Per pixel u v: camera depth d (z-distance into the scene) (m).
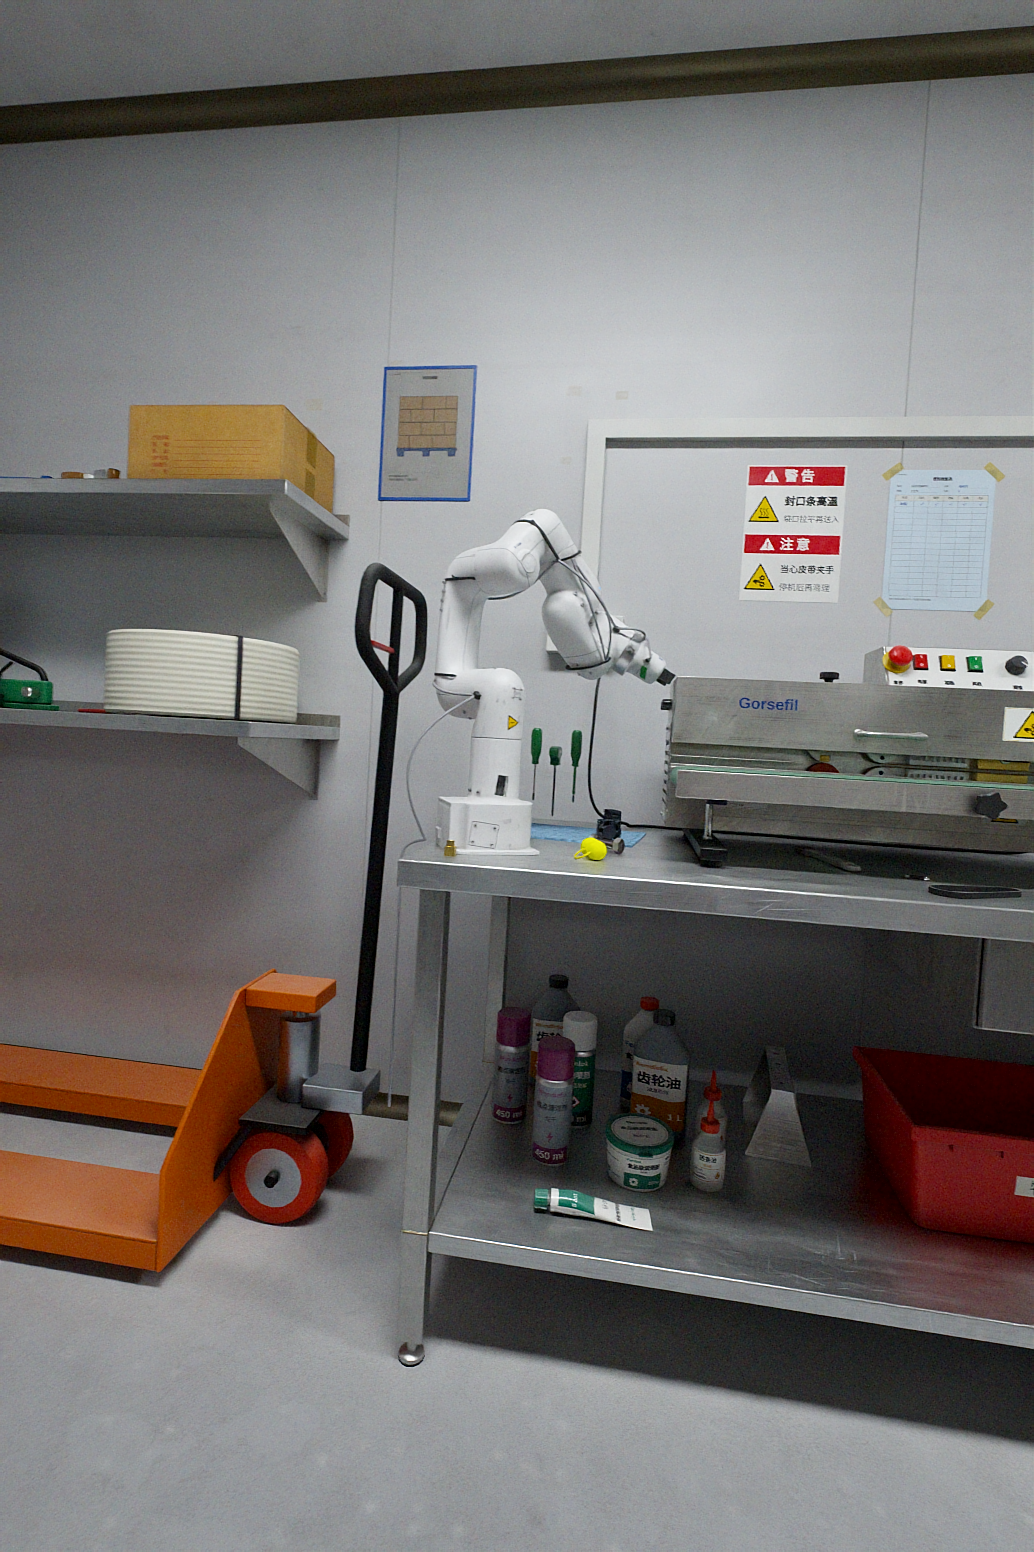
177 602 1.819
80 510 1.627
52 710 1.527
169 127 1.786
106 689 1.456
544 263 1.665
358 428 1.739
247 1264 1.238
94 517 1.678
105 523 1.725
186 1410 0.970
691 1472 0.924
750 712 1.268
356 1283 1.209
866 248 1.565
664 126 1.619
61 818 1.882
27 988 1.909
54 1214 1.211
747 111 1.593
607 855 1.148
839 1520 0.876
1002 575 1.544
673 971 1.666
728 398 1.615
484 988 1.732
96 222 1.822
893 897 0.928
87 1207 1.233
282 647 1.522
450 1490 0.886
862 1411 1.024
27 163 1.845
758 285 1.599
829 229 1.575
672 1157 1.277
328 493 1.695
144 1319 1.113
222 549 1.797
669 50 1.558
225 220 1.773
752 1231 1.091
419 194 1.703
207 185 1.777
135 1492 0.863
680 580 1.640
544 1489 0.893
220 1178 1.325
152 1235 1.175
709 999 1.656
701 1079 1.664
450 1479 0.899
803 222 1.582
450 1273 1.244
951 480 1.553
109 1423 0.946
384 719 1.354
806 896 0.932
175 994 1.848
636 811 1.669
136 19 1.555
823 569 1.595
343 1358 1.063
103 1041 1.881
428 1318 1.084
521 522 1.141
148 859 1.849
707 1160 1.178
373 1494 0.876
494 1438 0.955
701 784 1.067
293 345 1.757
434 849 1.111
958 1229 1.107
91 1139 1.579
